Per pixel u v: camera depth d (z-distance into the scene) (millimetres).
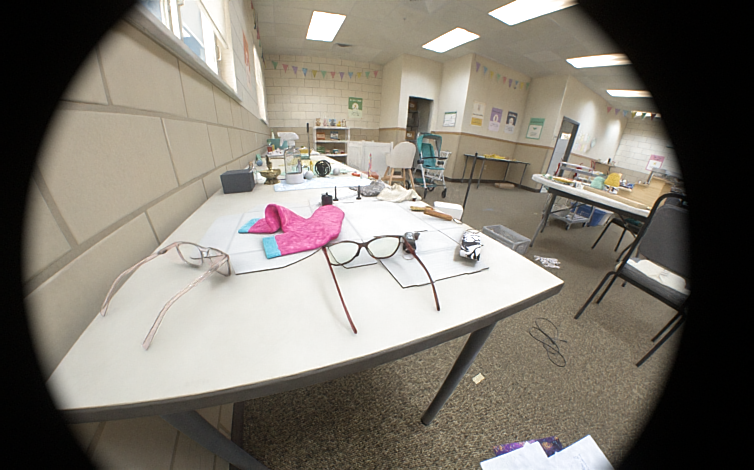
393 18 2791
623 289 1429
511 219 2876
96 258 250
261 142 2927
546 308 1265
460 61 4032
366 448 651
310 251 377
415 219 538
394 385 861
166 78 454
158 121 433
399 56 4320
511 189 5100
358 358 204
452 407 771
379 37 3502
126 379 156
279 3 2360
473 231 493
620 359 873
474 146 4887
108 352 176
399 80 4542
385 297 281
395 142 5270
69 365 153
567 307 1265
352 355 204
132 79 323
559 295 1381
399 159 3060
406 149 2962
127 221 328
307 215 541
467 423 713
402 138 5237
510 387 826
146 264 326
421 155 3466
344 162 6234
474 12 2331
